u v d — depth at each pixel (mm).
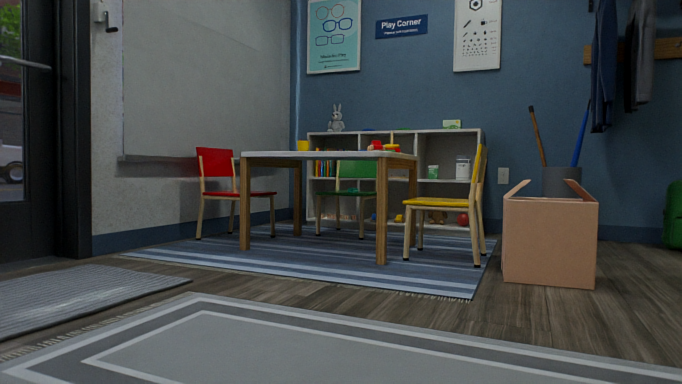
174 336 1055
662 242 2628
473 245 1874
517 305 1365
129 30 2108
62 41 1919
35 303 1291
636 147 2668
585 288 1570
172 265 1852
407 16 3199
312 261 1949
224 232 2841
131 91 2130
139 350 971
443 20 3103
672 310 1338
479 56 3001
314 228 3060
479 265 1868
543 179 2652
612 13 2255
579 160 2792
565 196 2549
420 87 3183
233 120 2874
